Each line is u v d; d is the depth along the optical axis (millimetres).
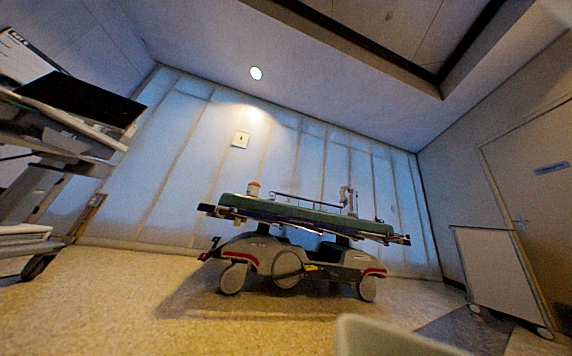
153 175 1667
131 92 1887
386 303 1193
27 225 768
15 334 478
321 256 1639
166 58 2085
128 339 526
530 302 1144
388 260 2193
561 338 1105
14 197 726
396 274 2146
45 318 552
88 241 1336
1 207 705
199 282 1016
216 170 1892
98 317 596
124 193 1536
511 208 1563
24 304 598
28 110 608
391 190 2701
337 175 2449
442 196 2484
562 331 1191
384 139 2993
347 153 2686
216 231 1665
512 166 1575
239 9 1462
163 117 1920
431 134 2649
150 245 1453
